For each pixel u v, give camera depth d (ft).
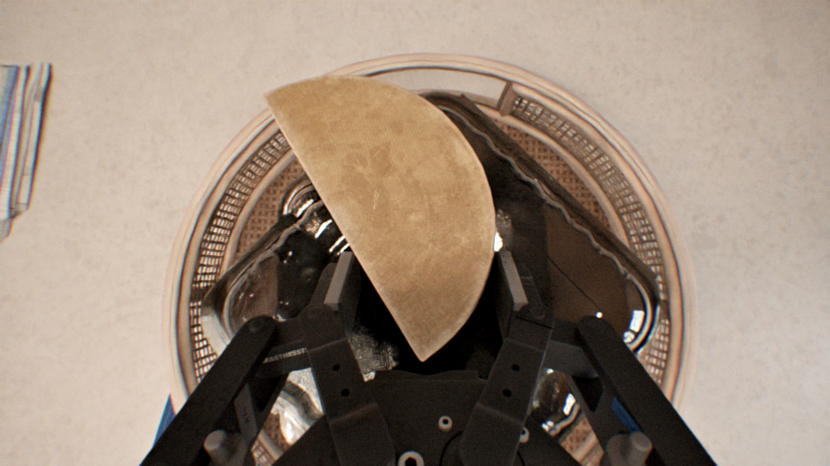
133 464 1.095
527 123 1.158
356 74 0.936
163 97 1.200
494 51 1.213
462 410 0.326
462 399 0.335
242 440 0.327
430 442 0.302
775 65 1.206
